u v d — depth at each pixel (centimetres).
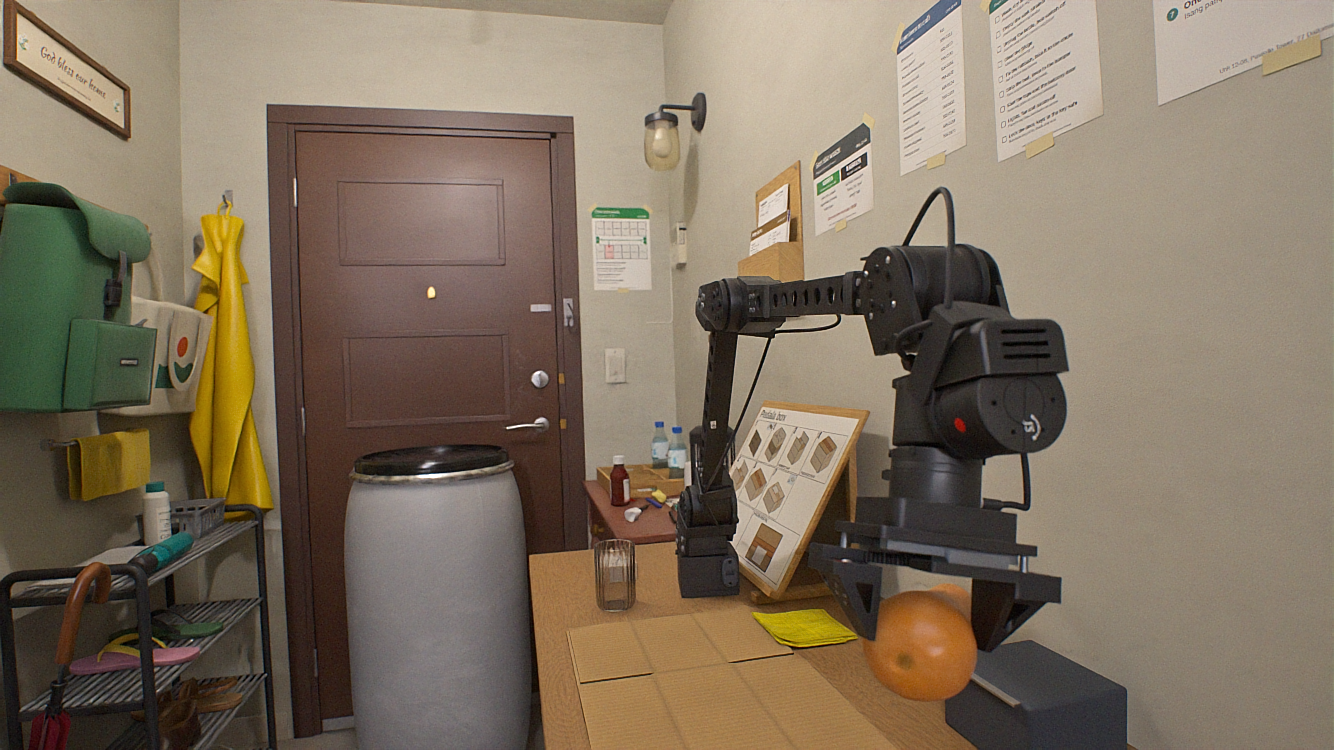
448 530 167.0
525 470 228.7
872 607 40.1
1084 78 65.2
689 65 206.4
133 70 177.0
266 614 188.3
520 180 227.8
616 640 89.7
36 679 132.1
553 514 230.9
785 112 137.0
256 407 209.3
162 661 141.8
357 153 215.8
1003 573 39.0
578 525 231.7
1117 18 61.2
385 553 164.8
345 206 215.1
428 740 165.0
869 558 42.5
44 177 140.9
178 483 196.1
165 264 192.9
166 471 189.4
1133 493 61.8
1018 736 56.6
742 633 90.6
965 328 36.9
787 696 72.6
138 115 179.5
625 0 221.7
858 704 71.6
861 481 112.3
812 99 124.7
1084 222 66.2
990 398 35.5
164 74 193.9
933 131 89.4
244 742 207.8
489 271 225.7
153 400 165.8
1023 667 62.7
